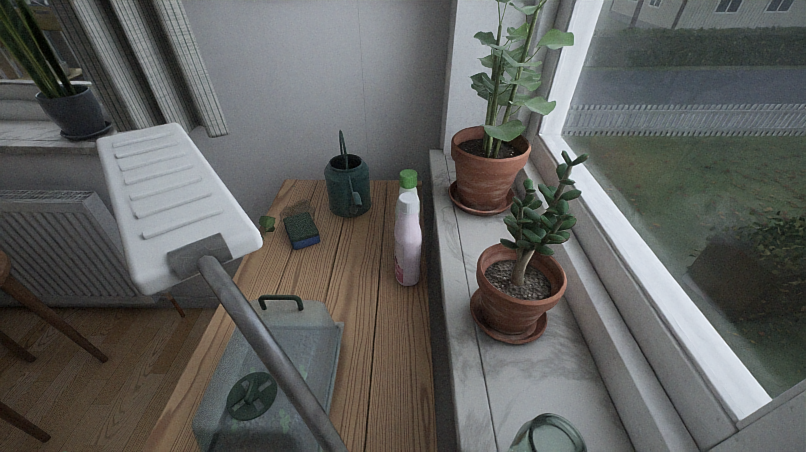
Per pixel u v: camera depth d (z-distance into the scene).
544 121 0.731
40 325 1.498
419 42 0.872
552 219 0.359
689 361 0.351
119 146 0.296
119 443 1.150
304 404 0.177
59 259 1.269
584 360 0.460
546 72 0.702
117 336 1.455
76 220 1.151
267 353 0.171
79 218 1.139
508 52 0.547
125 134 0.315
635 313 0.426
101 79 0.871
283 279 0.740
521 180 0.752
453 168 0.846
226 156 1.085
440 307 0.965
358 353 0.608
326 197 0.977
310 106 0.979
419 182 1.040
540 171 0.724
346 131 1.025
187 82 0.836
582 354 0.466
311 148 1.062
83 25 0.738
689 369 0.347
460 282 0.563
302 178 1.132
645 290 0.415
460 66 0.767
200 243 0.196
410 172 0.692
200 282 1.469
